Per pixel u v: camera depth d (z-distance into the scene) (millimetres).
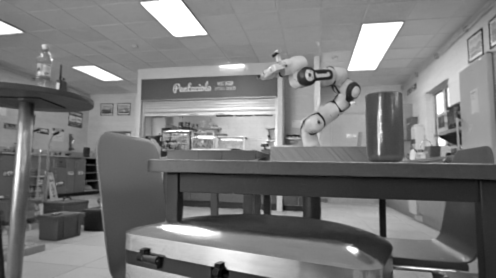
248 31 5396
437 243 1456
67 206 4289
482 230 621
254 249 413
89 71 7755
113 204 962
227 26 5219
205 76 7214
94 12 4813
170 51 6391
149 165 745
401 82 8261
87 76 8267
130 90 9708
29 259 2862
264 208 3766
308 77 1970
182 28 5275
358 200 8429
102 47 6230
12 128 7659
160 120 7909
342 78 2166
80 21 5124
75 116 9711
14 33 5584
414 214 5779
